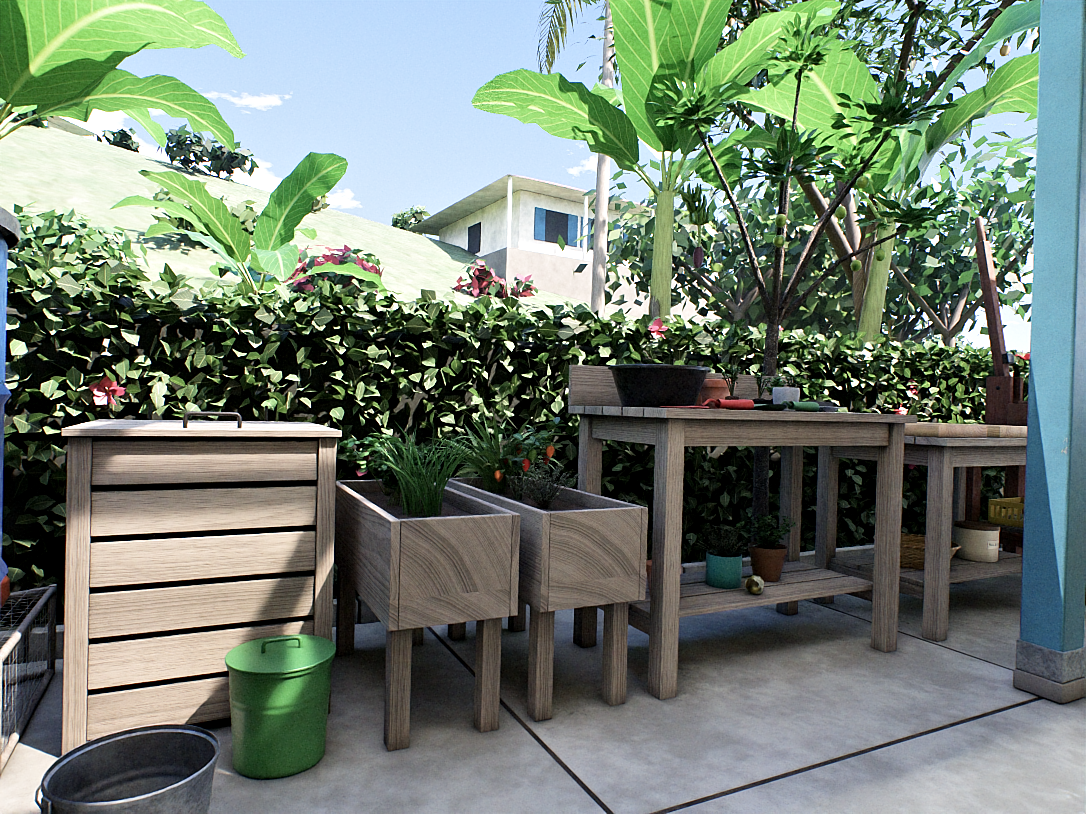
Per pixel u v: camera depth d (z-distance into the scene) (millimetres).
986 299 3603
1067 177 1965
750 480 3617
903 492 4067
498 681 1707
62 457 2260
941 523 2455
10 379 2155
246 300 2449
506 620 2573
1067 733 1771
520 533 1810
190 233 7890
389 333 2782
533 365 3030
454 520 1593
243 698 1454
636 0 5482
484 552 1629
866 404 3949
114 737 1180
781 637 2466
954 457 2504
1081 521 1982
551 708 1777
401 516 1823
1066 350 1959
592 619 2318
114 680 1558
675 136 5957
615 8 5613
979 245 3641
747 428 2051
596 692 1950
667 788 1467
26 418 2191
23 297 2251
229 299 2548
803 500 3795
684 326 3339
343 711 1786
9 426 2189
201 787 1080
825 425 2199
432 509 1900
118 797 1172
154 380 2293
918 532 4218
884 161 5407
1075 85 1951
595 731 1716
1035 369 2031
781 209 2651
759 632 2515
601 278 12253
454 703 1853
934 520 2478
